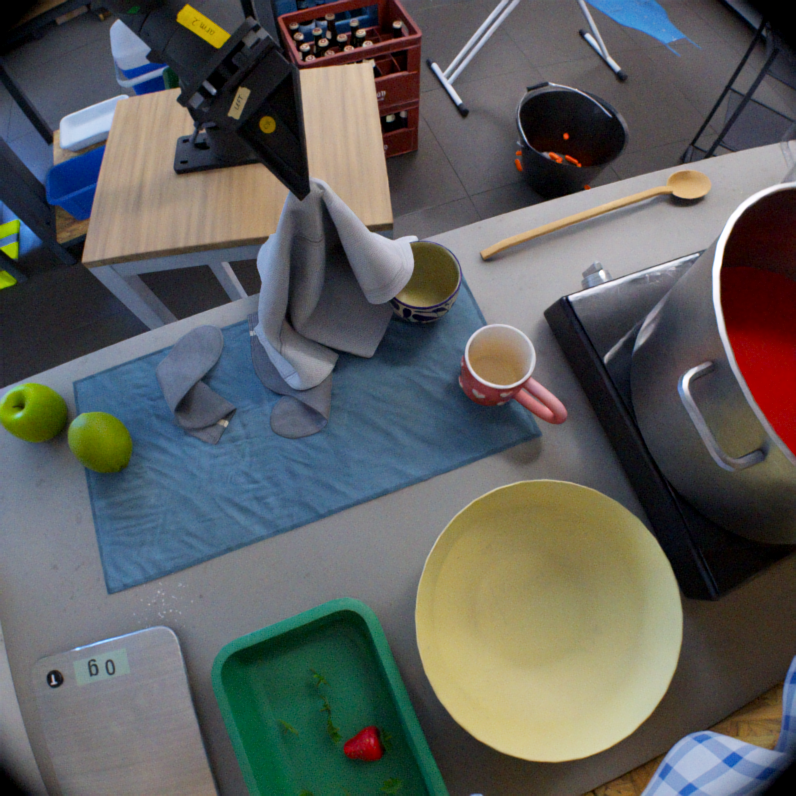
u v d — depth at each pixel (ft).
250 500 1.584
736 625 1.418
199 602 1.484
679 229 1.912
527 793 1.286
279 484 1.599
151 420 1.681
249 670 1.391
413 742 1.224
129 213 2.172
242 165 2.245
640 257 1.867
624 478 1.585
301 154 1.160
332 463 1.619
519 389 1.528
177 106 2.407
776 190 1.110
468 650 1.376
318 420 1.659
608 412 1.530
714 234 1.904
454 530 1.361
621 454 1.538
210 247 2.126
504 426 1.647
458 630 1.391
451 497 1.577
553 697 1.315
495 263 1.866
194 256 2.180
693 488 1.263
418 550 1.525
